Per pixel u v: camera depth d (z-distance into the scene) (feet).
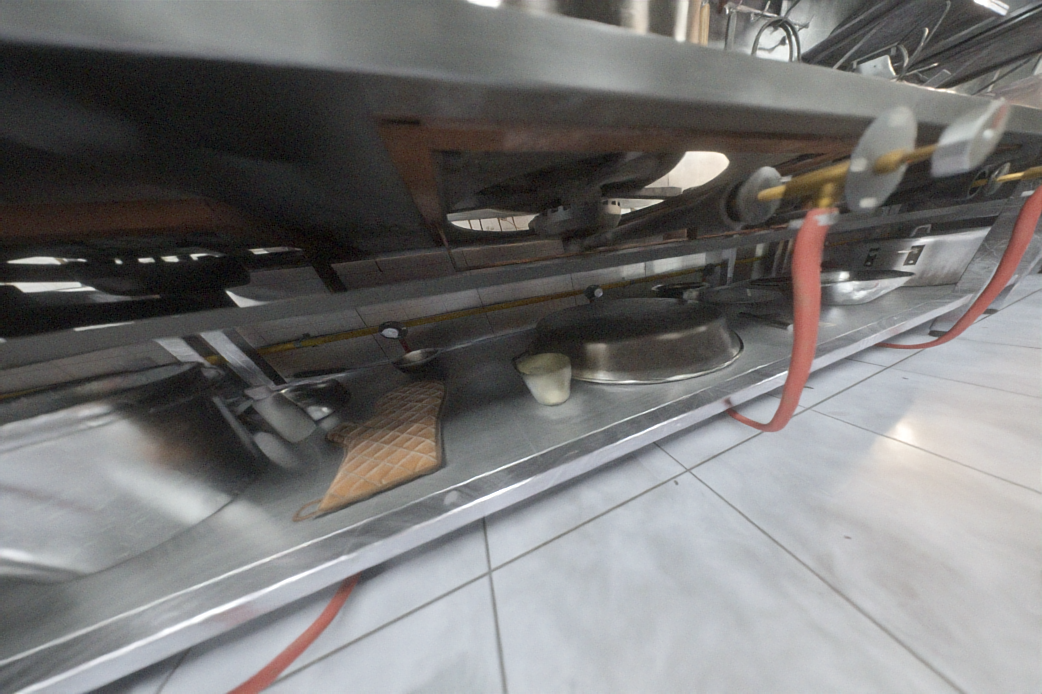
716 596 0.796
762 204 0.734
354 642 0.814
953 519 0.907
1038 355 1.765
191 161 0.546
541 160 0.806
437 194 0.917
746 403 1.703
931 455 1.153
